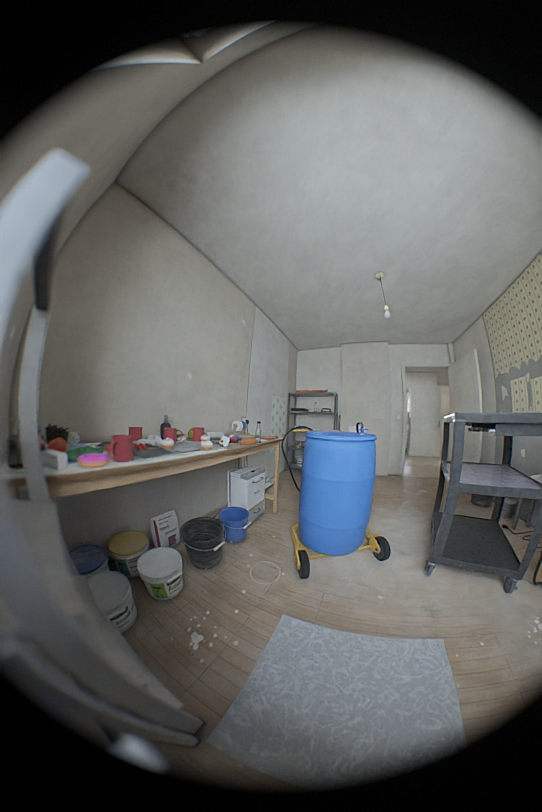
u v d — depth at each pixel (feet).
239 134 1.057
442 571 2.073
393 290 5.135
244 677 0.755
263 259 4.434
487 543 1.826
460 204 1.515
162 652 0.820
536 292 1.834
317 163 1.630
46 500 0.641
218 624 1.471
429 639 0.905
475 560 1.589
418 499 5.587
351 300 6.192
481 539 2.002
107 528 2.126
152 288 2.947
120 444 1.565
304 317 7.857
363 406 9.733
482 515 3.425
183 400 4.098
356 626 1.456
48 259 0.306
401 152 1.039
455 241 2.460
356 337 9.413
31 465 0.586
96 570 1.316
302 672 0.850
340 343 10.475
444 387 17.818
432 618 1.212
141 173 1.315
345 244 3.644
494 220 1.377
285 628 1.519
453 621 1.005
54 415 1.568
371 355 9.685
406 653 0.835
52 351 1.466
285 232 3.442
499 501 2.419
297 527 4.108
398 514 4.743
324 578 2.555
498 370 4.267
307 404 11.624
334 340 10.133
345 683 0.648
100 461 1.261
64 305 1.485
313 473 3.280
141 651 0.721
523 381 3.044
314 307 6.976
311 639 1.327
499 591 1.032
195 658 0.881
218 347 5.167
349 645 1.166
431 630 1.027
